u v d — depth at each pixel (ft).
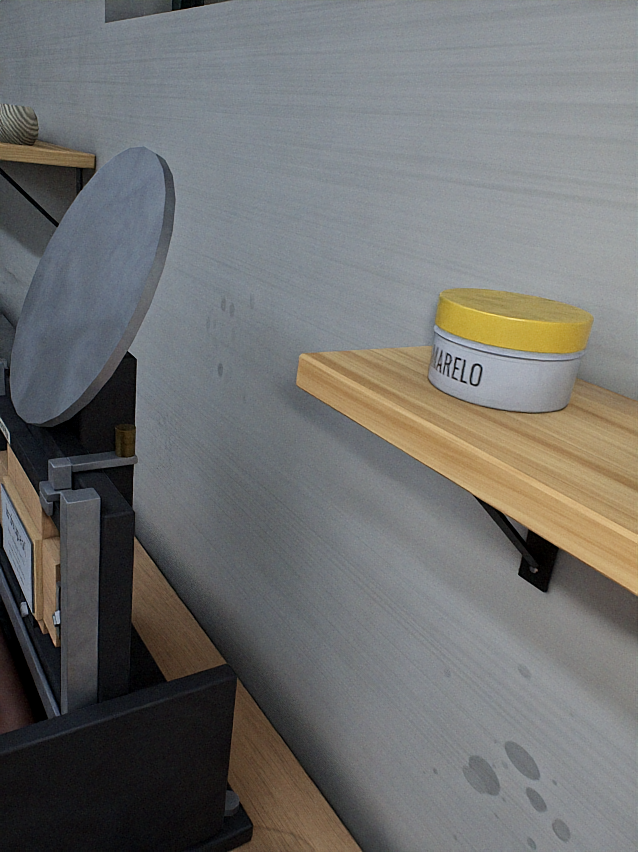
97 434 2.114
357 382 1.322
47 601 2.032
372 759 2.334
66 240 2.220
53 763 1.773
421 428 1.174
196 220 3.019
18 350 2.229
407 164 1.914
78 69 4.085
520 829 1.818
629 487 1.011
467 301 1.291
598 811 1.614
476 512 1.831
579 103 1.474
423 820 2.144
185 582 3.534
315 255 2.314
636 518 0.920
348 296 2.189
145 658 2.893
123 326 1.736
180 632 3.178
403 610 2.120
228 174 2.745
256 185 2.579
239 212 2.704
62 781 1.807
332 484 2.366
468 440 1.110
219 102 2.746
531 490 0.997
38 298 2.243
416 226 1.909
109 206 2.045
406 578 2.093
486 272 1.723
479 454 1.074
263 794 2.449
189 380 3.248
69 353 1.927
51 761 1.767
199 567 3.369
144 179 1.920
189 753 2.012
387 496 2.129
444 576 1.956
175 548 3.600
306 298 2.383
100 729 1.813
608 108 1.422
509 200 1.645
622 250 1.426
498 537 1.777
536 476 1.009
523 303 1.338
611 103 1.416
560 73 1.504
